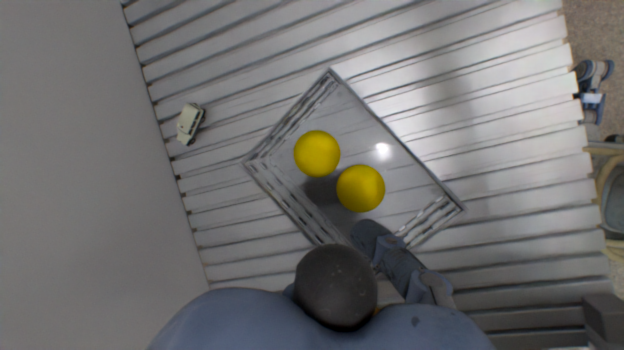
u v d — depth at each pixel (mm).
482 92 356
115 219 363
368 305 53
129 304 355
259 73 413
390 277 134
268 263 458
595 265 343
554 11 323
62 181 315
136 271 374
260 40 418
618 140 897
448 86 354
